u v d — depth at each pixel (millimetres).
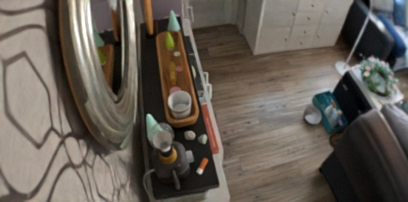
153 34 1003
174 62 920
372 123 1152
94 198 344
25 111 197
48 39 266
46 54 259
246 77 2477
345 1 2196
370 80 1777
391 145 1074
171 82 866
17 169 162
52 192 220
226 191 810
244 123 2183
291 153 2016
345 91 2068
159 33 967
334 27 2510
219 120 2200
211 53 2664
